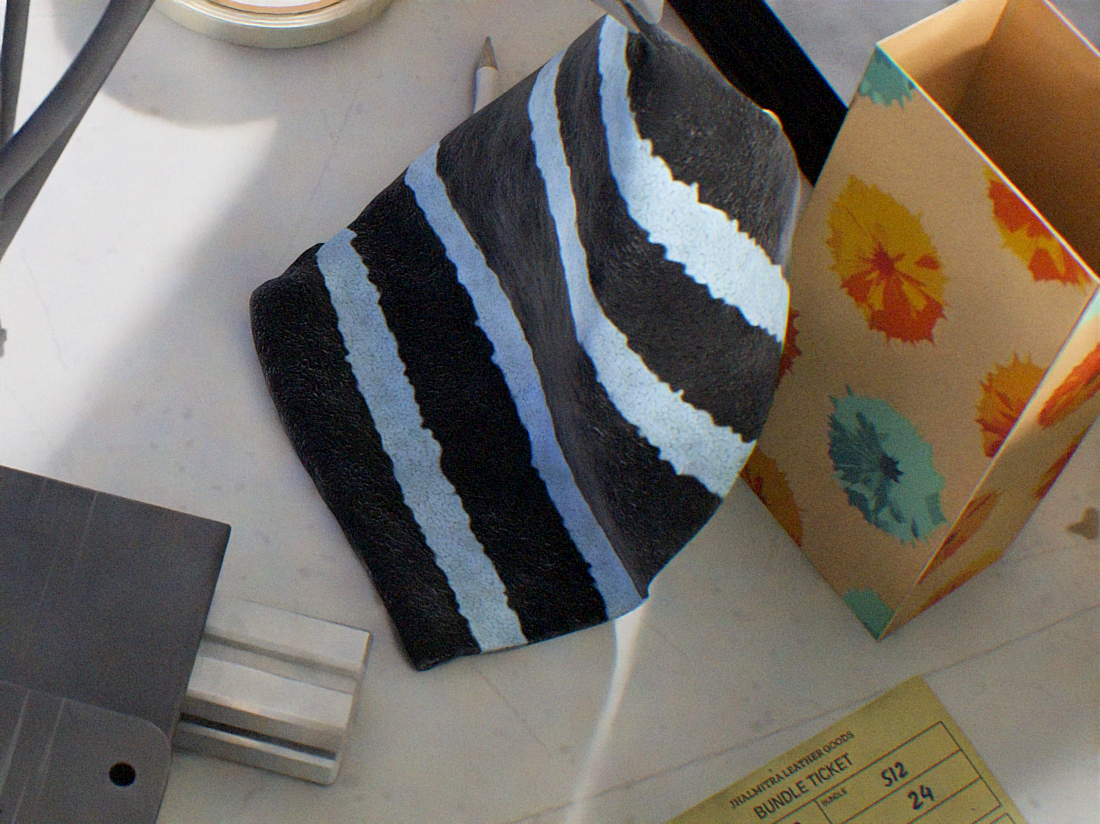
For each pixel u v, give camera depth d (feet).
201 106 2.365
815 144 2.300
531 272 2.036
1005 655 2.037
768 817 1.943
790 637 2.044
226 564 2.071
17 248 2.258
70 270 2.245
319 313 2.174
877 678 2.022
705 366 1.851
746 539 2.100
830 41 2.284
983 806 1.949
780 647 2.038
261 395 2.172
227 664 1.898
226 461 2.131
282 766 1.938
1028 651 2.040
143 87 2.377
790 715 2.000
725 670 2.024
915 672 2.026
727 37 2.385
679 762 1.973
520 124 2.008
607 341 1.878
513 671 2.019
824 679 2.021
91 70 1.489
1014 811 1.947
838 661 2.031
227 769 1.960
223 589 2.057
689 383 1.856
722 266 1.813
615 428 1.908
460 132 2.148
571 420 1.978
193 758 1.965
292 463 2.132
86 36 2.413
